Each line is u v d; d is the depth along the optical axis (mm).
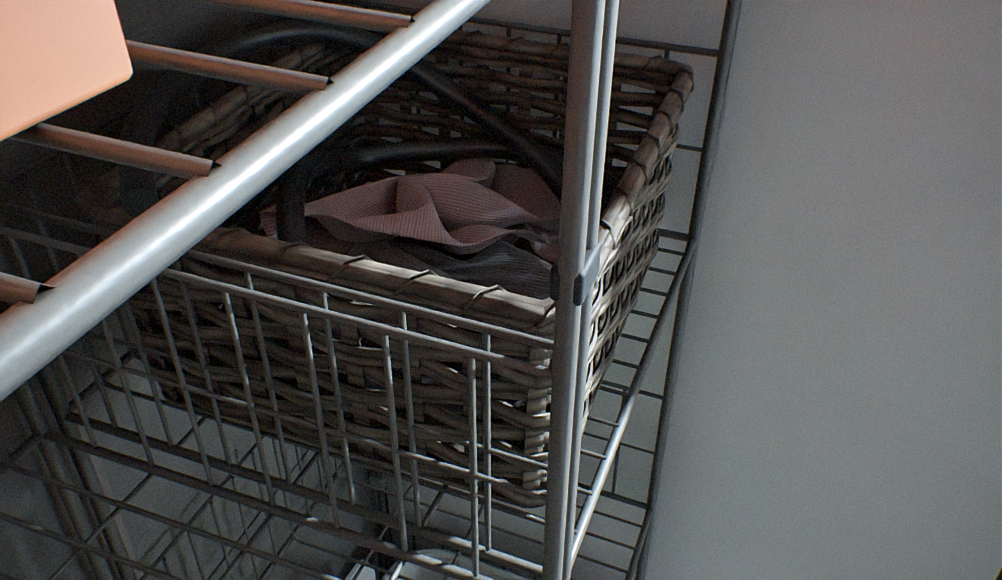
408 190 544
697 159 629
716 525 833
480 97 606
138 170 404
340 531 427
